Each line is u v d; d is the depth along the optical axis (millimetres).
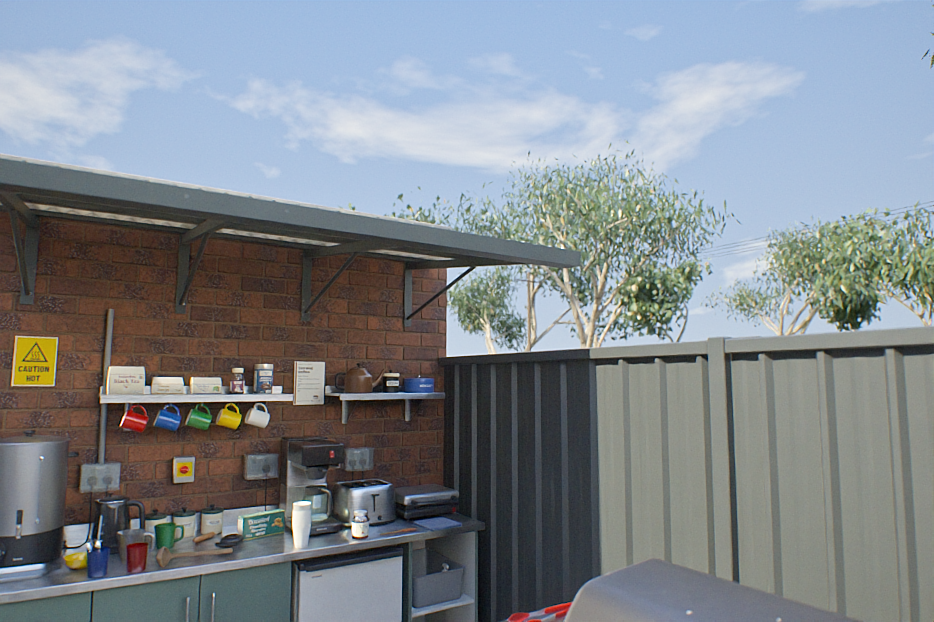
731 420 2008
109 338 2691
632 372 2407
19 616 1986
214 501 2897
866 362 1671
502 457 3114
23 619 1991
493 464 3161
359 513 2706
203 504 2870
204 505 2873
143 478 2738
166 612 2234
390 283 3543
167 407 2829
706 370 2106
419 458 3548
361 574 2680
